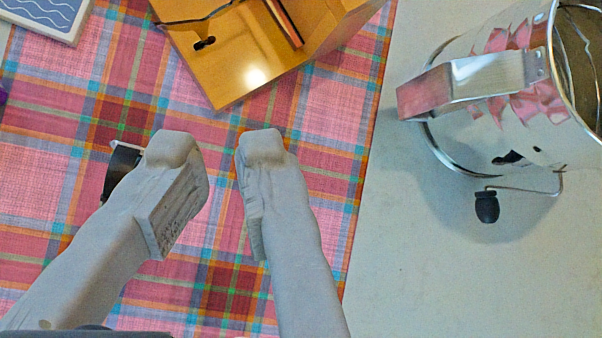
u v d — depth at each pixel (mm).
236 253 331
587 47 341
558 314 396
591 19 322
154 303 316
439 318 368
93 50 315
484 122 297
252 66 318
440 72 266
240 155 162
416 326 363
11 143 300
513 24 267
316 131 351
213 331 325
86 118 312
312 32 297
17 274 297
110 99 316
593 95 348
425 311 366
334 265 348
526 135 271
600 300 407
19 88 303
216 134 332
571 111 230
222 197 331
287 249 132
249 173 156
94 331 73
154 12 312
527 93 253
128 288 313
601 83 341
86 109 312
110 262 134
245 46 318
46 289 122
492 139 301
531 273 391
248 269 333
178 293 320
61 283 124
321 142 351
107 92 316
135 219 142
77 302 121
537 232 395
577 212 406
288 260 128
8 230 297
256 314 332
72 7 302
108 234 137
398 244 363
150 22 325
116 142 281
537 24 244
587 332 402
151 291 316
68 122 309
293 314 114
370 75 364
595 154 246
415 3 378
